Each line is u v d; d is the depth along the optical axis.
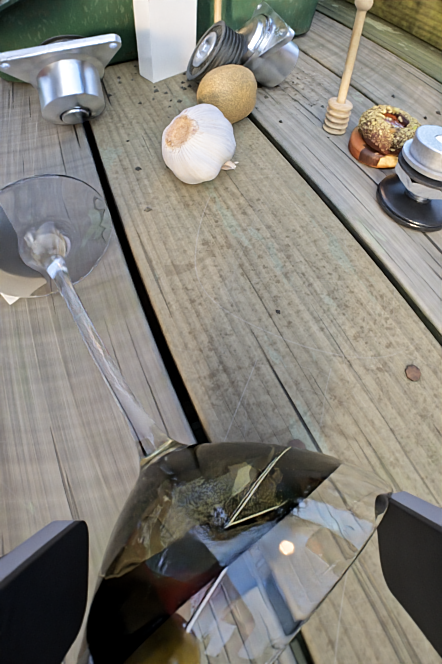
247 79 0.256
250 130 0.286
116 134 0.273
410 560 0.061
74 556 0.063
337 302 0.193
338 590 0.114
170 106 0.301
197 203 0.230
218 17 0.323
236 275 0.199
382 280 0.205
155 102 0.306
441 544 0.051
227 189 0.241
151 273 0.195
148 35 0.292
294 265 0.206
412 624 0.109
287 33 0.259
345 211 0.237
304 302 0.192
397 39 0.480
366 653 0.104
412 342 0.182
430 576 0.054
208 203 0.231
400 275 0.208
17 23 0.264
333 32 0.466
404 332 0.185
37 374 0.154
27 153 0.253
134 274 0.366
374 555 0.122
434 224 0.224
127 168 0.247
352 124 0.306
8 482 0.125
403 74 0.395
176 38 0.313
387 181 0.247
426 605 0.055
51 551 0.055
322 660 0.102
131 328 0.174
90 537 0.118
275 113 0.305
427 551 0.055
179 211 0.225
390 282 0.205
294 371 0.168
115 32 0.319
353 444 0.149
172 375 0.306
